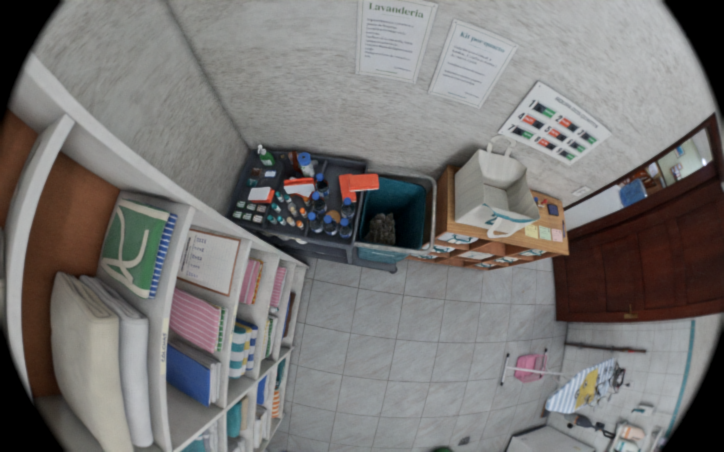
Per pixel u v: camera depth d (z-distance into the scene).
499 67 0.475
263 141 1.116
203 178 0.847
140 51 0.290
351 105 0.798
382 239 1.394
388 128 0.897
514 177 0.883
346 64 0.608
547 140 0.658
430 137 0.896
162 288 0.329
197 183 0.811
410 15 0.401
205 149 0.810
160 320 0.307
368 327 1.676
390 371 1.560
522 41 0.361
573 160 0.693
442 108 0.720
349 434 1.338
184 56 0.480
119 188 0.382
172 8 0.295
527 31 0.325
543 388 1.444
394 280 1.809
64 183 0.183
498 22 0.340
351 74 0.648
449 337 1.665
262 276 1.000
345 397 1.466
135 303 0.308
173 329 0.532
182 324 0.543
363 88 0.704
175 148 0.623
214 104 0.770
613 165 0.587
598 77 0.312
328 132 0.988
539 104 0.526
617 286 0.986
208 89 0.692
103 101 0.247
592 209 1.502
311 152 1.176
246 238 0.710
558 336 1.642
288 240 1.376
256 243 0.789
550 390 1.424
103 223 0.339
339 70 0.636
